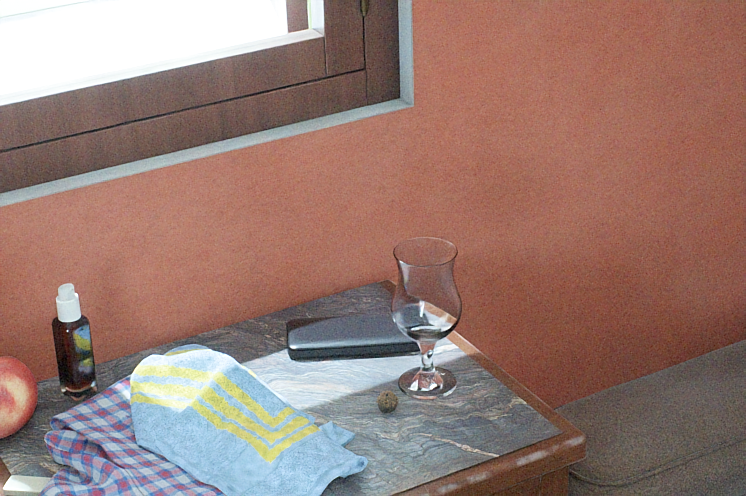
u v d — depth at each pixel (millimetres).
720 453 1891
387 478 1498
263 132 1758
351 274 1864
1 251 1623
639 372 2185
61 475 1484
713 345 2241
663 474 1855
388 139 1814
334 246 1835
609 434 1881
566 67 1905
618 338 2137
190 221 1723
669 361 2208
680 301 2171
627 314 2128
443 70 1815
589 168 1989
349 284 1868
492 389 1633
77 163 1661
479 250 1950
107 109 1654
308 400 1625
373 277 1883
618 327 2129
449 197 1893
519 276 2001
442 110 1837
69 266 1670
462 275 1952
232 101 1727
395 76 1821
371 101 1818
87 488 1440
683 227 2116
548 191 1969
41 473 1522
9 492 1487
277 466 1486
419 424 1579
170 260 1730
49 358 1702
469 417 1588
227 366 1580
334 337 1704
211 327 1793
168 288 1743
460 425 1575
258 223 1769
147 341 1756
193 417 1549
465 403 1611
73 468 1515
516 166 1927
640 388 1962
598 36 1912
